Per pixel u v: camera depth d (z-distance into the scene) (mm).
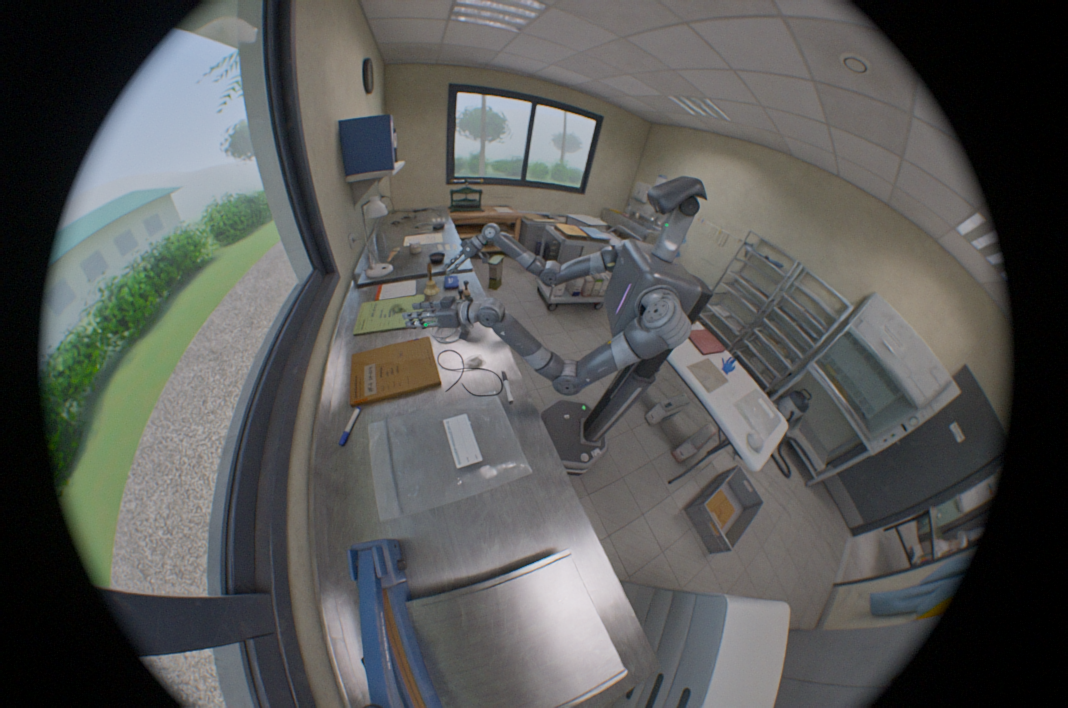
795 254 1673
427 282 1084
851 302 1196
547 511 553
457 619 315
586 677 244
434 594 379
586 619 337
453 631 296
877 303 763
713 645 308
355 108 853
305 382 544
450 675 229
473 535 489
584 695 211
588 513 1316
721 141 1920
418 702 173
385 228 1738
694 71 857
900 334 603
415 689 192
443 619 310
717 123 1608
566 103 2292
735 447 958
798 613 645
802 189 1318
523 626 321
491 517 526
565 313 2708
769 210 1782
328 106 535
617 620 369
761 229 1965
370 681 142
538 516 542
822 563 871
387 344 855
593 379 648
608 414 1123
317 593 274
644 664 282
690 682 259
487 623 318
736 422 1029
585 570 457
